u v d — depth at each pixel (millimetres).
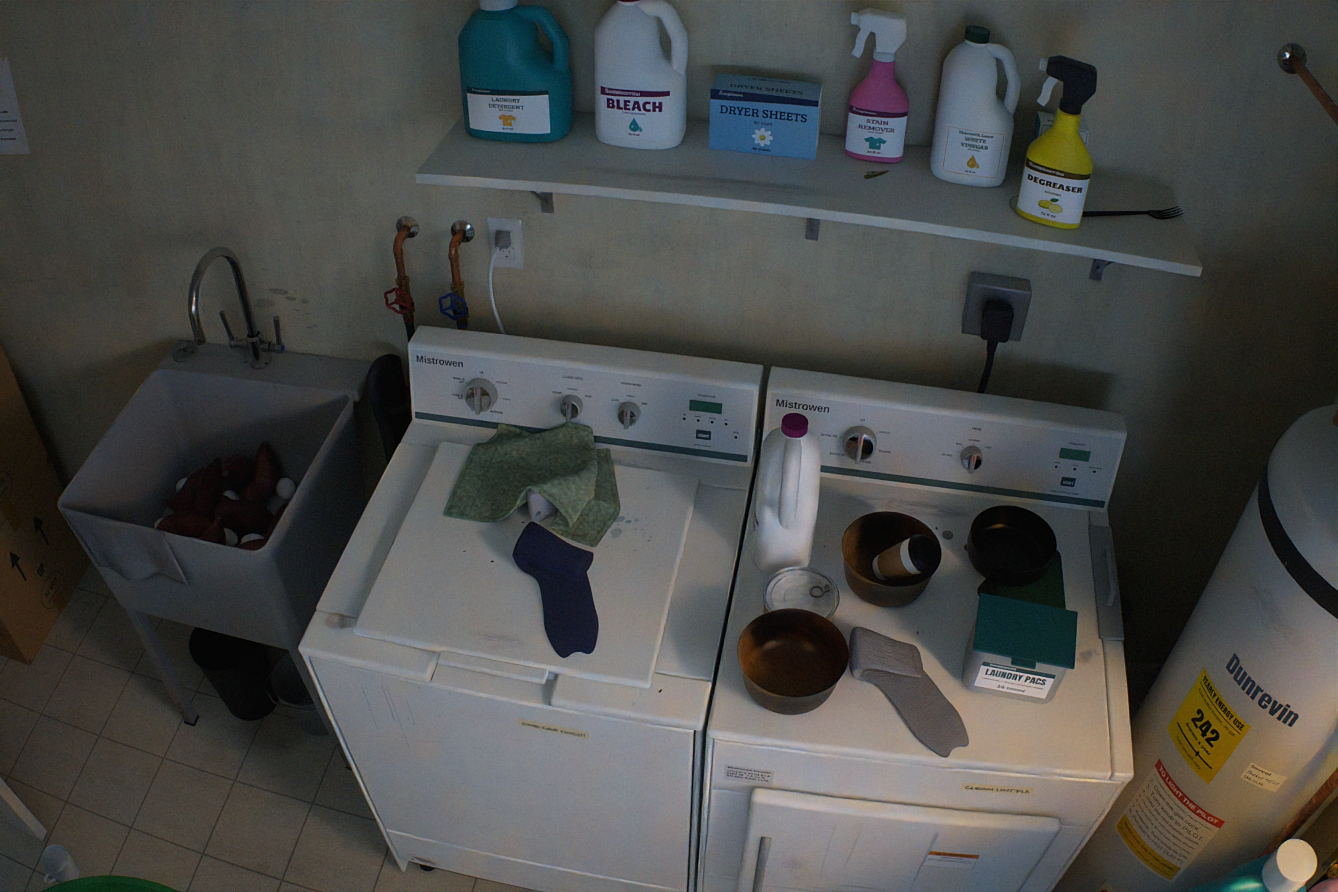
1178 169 1725
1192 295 1885
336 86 1913
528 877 2154
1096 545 1883
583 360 2007
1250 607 1353
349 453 2293
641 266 2080
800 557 1807
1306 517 1234
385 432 2329
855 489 2000
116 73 1950
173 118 2010
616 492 1949
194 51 1896
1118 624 1744
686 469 2033
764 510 1768
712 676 1685
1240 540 1409
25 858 2202
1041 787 1584
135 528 1955
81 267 2333
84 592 2892
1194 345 1956
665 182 1679
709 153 1756
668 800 1801
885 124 1698
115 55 1920
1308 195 1690
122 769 2450
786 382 1968
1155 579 2394
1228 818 1503
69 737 2503
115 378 2574
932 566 1739
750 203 1641
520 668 1664
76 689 2625
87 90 1986
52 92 2000
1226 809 1495
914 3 1635
